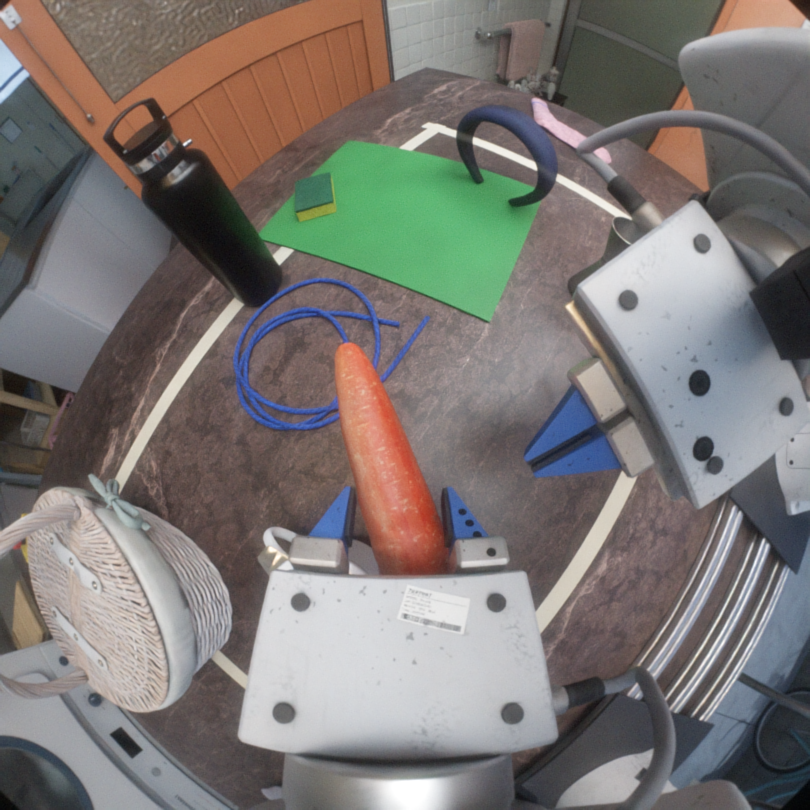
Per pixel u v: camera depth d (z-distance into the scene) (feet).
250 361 1.147
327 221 1.271
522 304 1.118
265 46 1.209
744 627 0.656
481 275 1.143
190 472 1.061
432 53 2.371
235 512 1.014
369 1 1.276
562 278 1.135
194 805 0.662
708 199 0.222
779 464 0.720
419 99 1.561
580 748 0.576
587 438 0.311
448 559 0.413
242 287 1.041
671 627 0.704
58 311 2.022
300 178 1.396
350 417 0.435
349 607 0.260
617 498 0.922
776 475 0.729
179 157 0.532
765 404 0.177
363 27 1.517
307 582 0.280
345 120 1.535
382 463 0.416
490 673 0.203
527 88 3.253
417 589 0.277
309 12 1.134
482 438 1.015
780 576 0.621
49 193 2.228
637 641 0.769
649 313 0.232
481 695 0.187
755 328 0.175
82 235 2.256
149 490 1.055
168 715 0.775
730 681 0.527
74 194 2.014
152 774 0.708
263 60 1.316
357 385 0.443
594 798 0.392
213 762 0.700
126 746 0.779
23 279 1.437
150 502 1.043
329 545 0.336
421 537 0.399
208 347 1.181
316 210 1.240
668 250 0.211
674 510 0.881
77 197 2.076
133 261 3.314
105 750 0.625
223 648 0.883
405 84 1.650
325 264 1.226
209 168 0.619
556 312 1.101
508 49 2.965
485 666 0.209
